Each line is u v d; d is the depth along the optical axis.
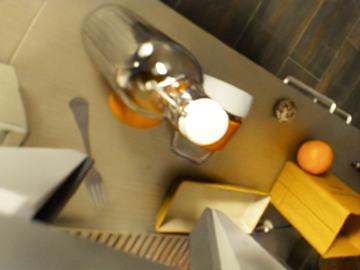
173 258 0.634
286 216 0.689
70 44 0.390
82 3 0.380
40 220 0.052
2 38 0.350
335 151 0.827
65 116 0.419
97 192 0.488
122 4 0.406
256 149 0.653
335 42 1.982
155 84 0.265
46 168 0.060
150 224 0.571
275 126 0.659
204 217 0.089
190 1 1.358
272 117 0.643
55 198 0.059
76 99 0.416
